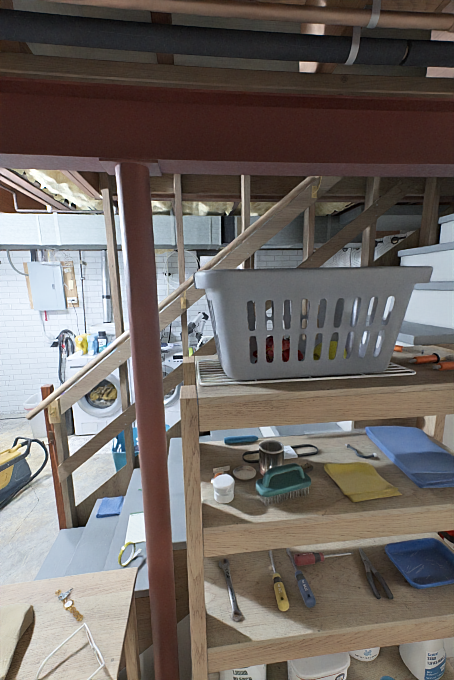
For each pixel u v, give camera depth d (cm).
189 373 96.2
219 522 73.2
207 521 73.6
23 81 74.4
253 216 234.2
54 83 75.1
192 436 66.9
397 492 82.3
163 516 101.9
